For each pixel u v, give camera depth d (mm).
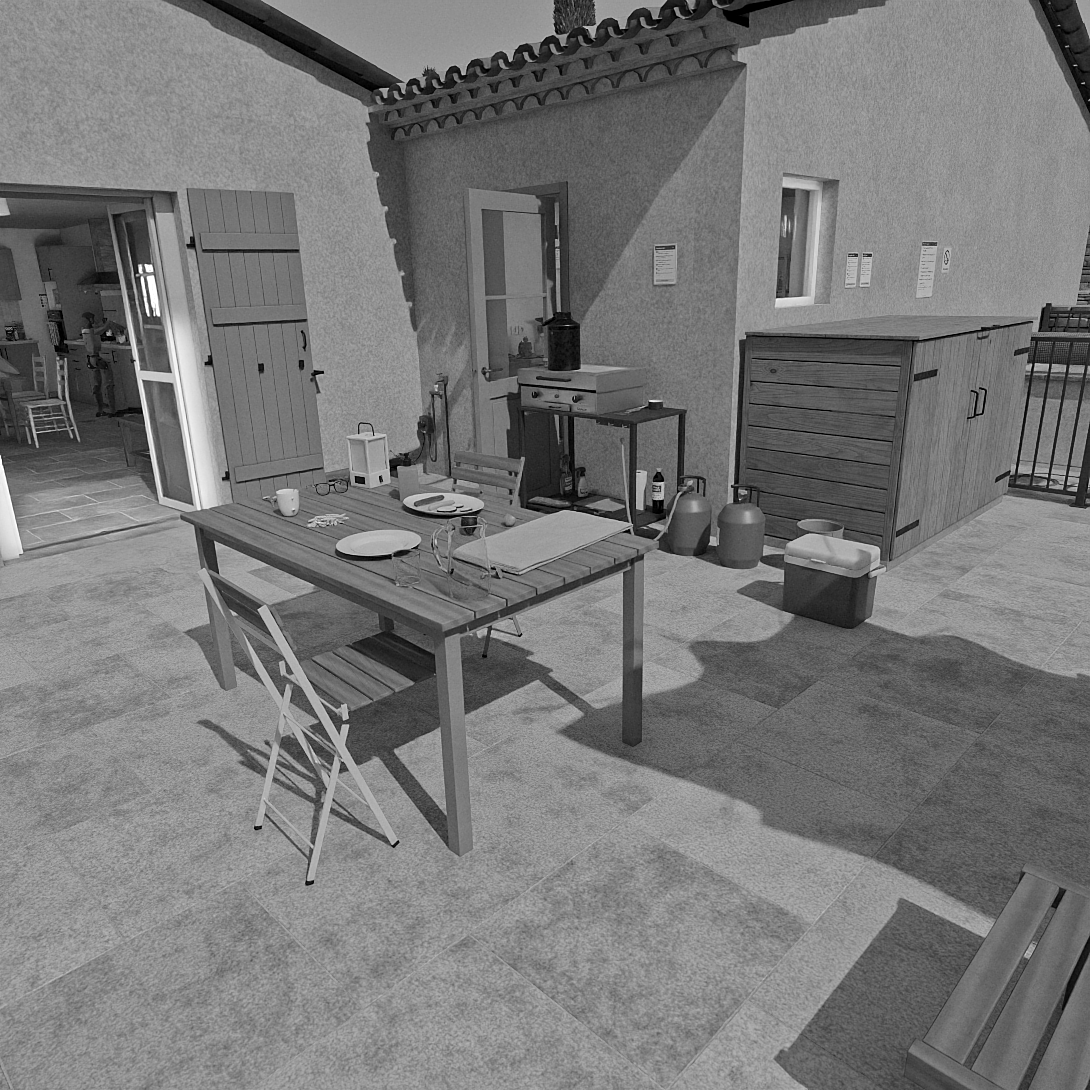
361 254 6223
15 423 8923
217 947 2034
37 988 1930
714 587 4290
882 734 2887
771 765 2723
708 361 4845
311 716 3120
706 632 3752
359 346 6371
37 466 7785
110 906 2180
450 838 2342
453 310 6337
